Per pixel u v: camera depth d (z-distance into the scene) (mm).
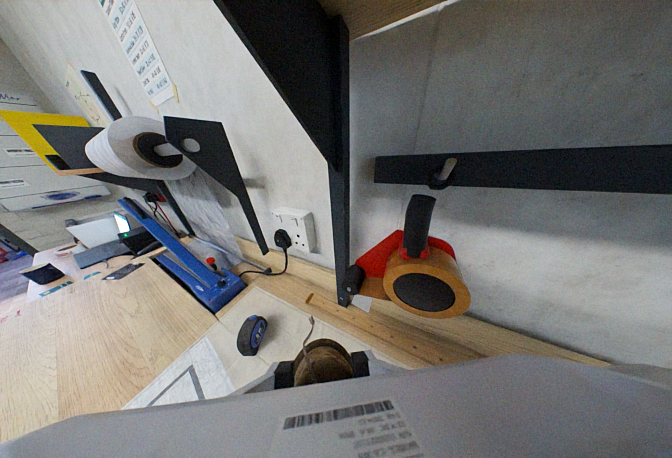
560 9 123
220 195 572
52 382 299
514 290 244
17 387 294
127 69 466
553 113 149
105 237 1076
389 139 226
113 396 277
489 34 145
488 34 145
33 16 610
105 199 1531
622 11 112
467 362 59
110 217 1083
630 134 134
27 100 1137
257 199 468
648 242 157
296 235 392
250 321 328
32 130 804
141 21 343
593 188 131
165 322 402
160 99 456
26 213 1204
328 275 422
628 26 114
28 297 664
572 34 126
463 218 230
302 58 123
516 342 250
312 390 50
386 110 211
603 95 132
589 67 129
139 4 325
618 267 177
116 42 427
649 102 123
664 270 161
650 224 152
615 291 187
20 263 2162
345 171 226
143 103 518
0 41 1033
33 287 720
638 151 113
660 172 113
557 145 157
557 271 206
